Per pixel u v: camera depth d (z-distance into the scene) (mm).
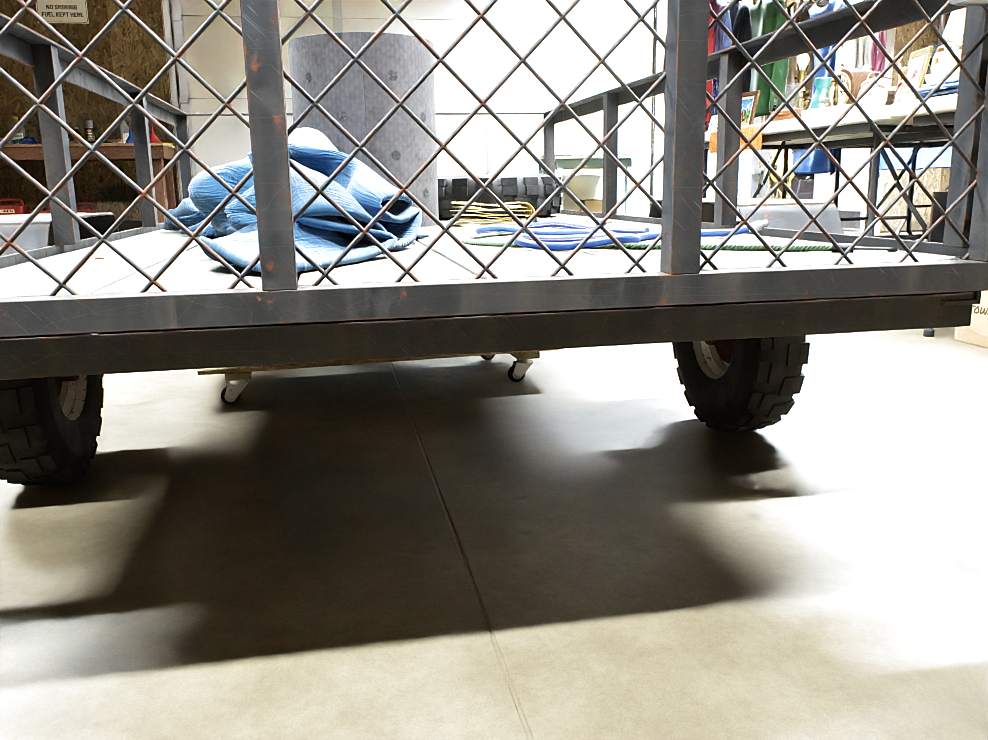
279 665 910
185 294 725
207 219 739
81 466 1511
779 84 4624
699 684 860
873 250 1026
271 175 717
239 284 790
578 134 7180
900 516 1278
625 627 974
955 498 1345
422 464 1562
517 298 780
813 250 1017
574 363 2418
